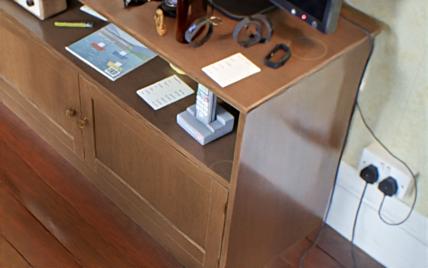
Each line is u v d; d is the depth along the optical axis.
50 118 2.404
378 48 1.798
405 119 1.838
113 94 1.980
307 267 2.133
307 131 1.800
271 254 2.119
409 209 1.966
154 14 1.776
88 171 2.365
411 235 1.989
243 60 1.639
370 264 2.135
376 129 1.932
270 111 1.617
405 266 2.063
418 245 1.982
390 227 2.035
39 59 2.258
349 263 2.139
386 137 1.917
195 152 1.817
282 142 1.745
